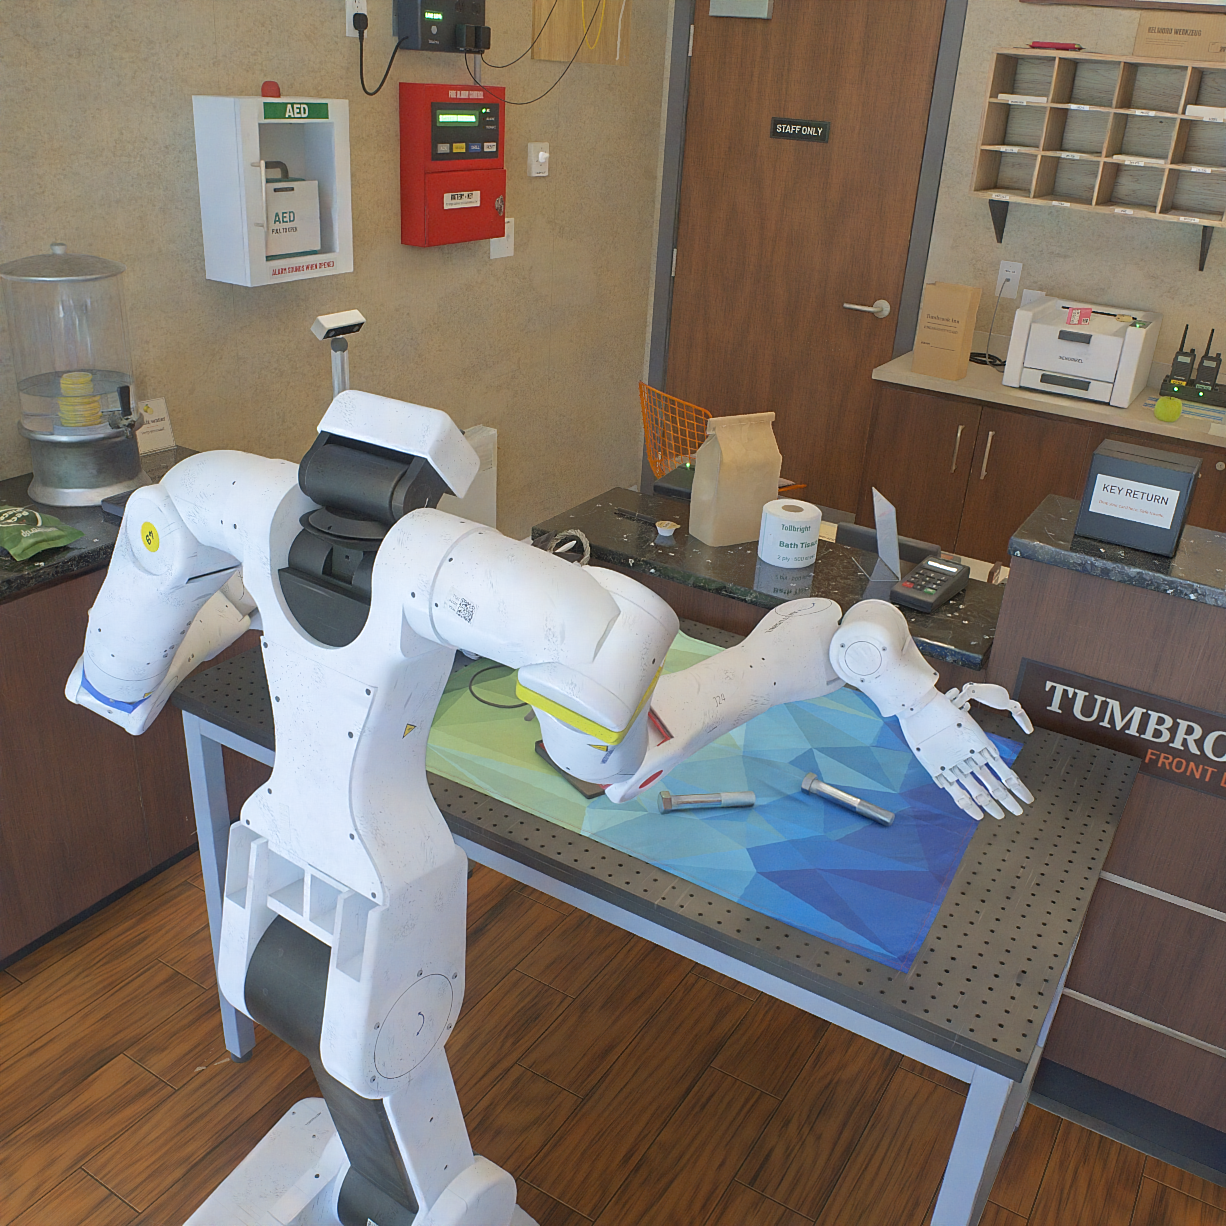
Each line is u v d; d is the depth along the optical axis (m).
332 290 3.023
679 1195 1.904
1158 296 3.515
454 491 0.973
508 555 0.871
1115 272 3.556
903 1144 2.023
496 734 1.700
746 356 4.324
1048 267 3.655
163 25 2.386
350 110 2.899
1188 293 3.468
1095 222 3.537
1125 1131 2.068
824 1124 2.054
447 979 1.112
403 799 1.039
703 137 4.114
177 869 2.588
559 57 3.546
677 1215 1.869
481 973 2.353
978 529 3.595
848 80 3.782
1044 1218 1.896
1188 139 3.321
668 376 4.528
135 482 2.305
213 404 2.790
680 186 4.227
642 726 0.961
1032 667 1.851
